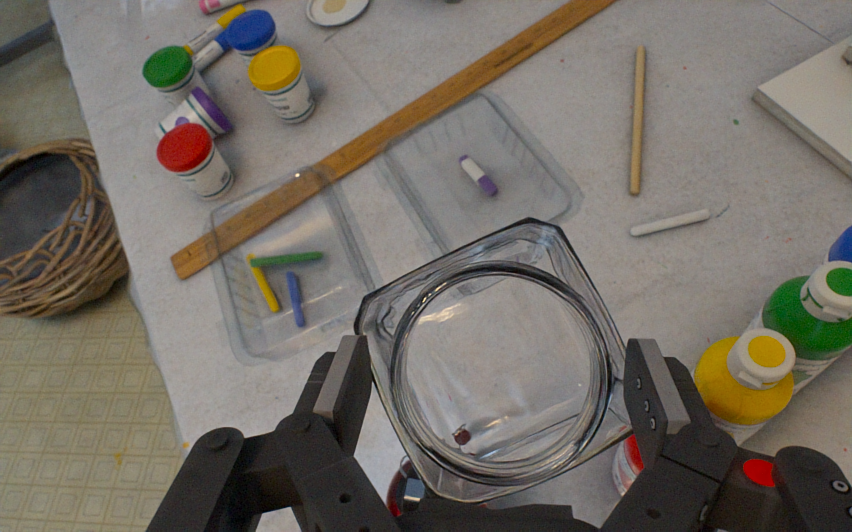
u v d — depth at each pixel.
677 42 0.659
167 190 0.716
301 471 0.129
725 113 0.601
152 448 1.353
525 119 0.652
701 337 0.500
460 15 0.755
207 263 0.646
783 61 0.617
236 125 0.746
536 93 0.667
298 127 0.722
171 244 0.674
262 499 0.141
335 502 0.115
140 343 1.499
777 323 0.373
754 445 0.453
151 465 1.334
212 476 0.130
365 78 0.737
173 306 0.631
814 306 0.347
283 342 0.583
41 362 1.536
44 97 2.087
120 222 0.707
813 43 0.619
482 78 0.687
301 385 0.556
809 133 0.557
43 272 1.383
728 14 0.663
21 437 1.441
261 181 0.691
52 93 2.089
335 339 0.572
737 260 0.525
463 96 0.681
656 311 0.518
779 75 0.589
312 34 0.800
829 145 0.543
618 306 0.528
